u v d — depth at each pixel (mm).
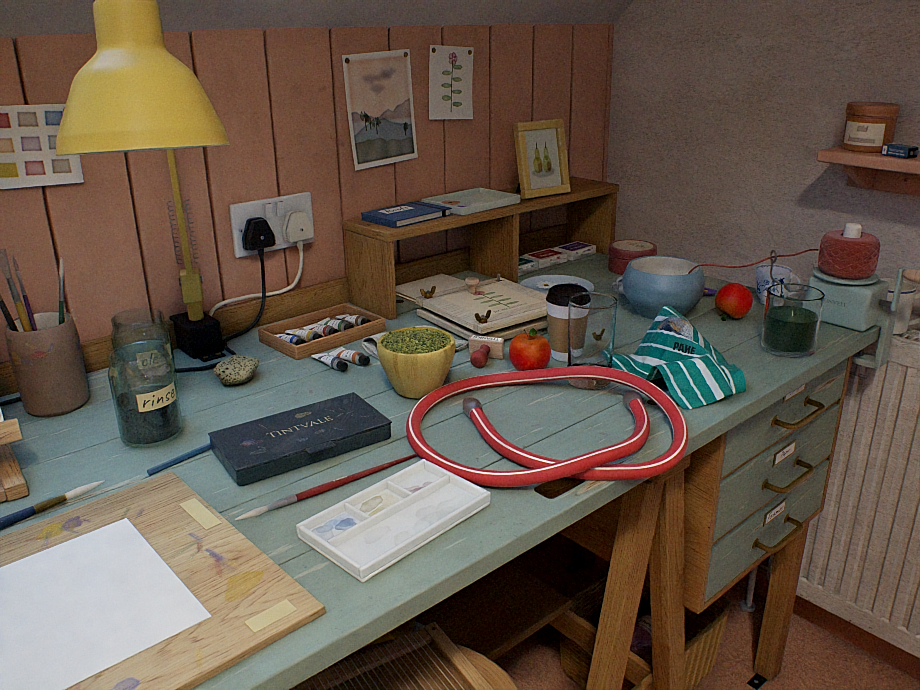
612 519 1294
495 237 1547
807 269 1566
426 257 1560
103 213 1147
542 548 2035
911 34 1312
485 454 934
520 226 1739
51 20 1016
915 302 1422
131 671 608
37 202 1084
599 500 865
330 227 1415
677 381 1058
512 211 1482
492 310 1293
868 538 1509
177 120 668
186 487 857
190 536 773
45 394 1020
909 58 1324
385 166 1458
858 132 1323
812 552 1608
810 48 1448
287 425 957
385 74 1401
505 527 798
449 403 1062
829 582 1593
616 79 1796
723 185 1660
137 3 671
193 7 1119
